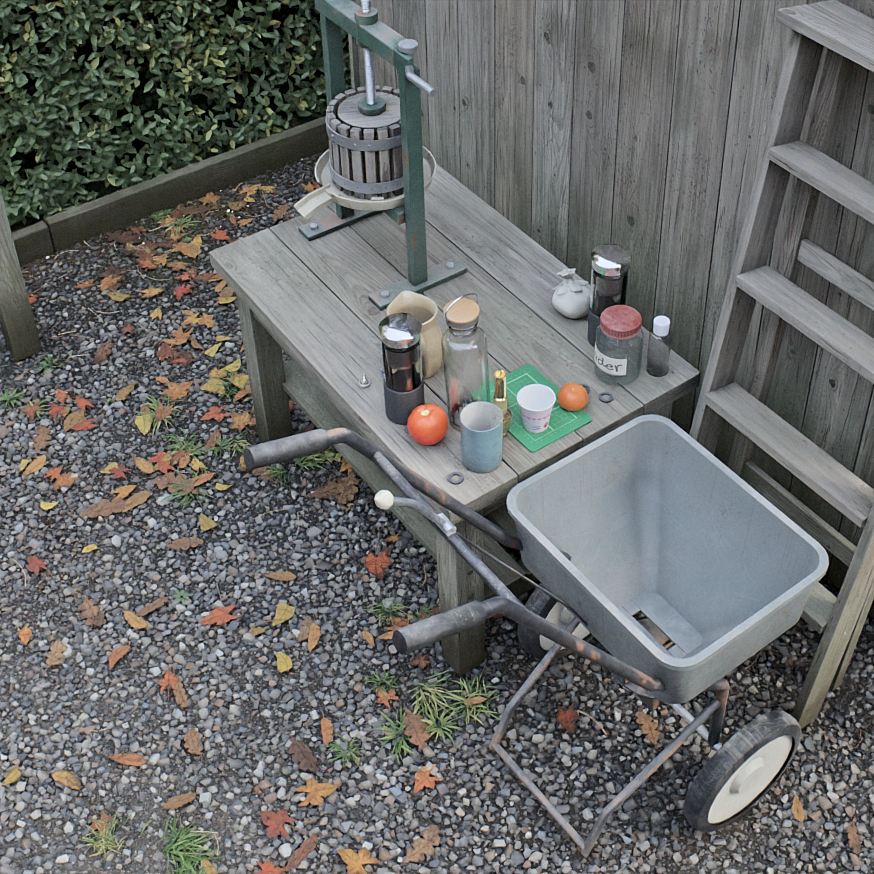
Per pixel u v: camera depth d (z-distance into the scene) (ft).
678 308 8.880
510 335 8.038
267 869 6.864
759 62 7.411
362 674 7.983
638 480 7.481
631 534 7.385
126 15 11.527
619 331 7.463
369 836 7.094
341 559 8.706
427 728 7.650
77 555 8.646
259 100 12.516
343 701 7.805
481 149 10.261
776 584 6.881
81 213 11.330
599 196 9.175
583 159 9.174
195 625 8.222
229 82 12.342
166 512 8.984
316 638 8.149
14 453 9.368
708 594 7.124
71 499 9.040
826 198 7.359
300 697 7.815
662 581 7.324
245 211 11.930
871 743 7.646
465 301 7.003
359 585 8.546
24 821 7.021
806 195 7.079
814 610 7.317
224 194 12.141
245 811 7.172
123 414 9.768
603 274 7.616
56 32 10.817
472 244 8.772
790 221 7.223
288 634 8.185
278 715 7.718
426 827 7.127
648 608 7.240
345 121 7.933
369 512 9.055
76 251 11.374
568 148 9.275
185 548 8.704
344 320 8.109
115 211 11.549
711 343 8.716
